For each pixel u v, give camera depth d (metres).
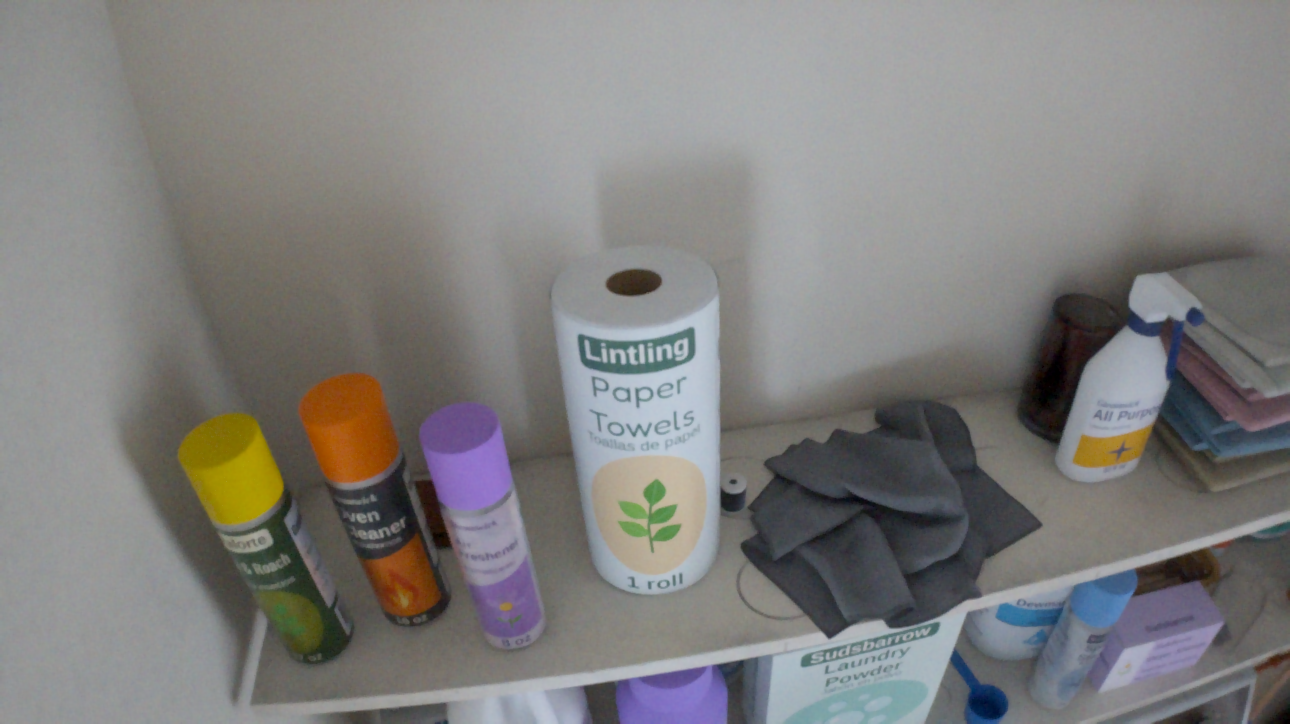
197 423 0.636
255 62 0.559
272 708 0.603
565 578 0.709
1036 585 0.667
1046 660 0.889
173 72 0.548
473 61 0.594
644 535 0.640
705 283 0.561
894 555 0.689
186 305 0.637
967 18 0.628
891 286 0.787
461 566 0.591
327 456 0.544
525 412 0.809
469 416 0.542
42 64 0.424
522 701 0.755
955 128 0.691
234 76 0.562
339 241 0.665
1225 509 0.711
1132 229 0.789
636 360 0.535
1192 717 1.183
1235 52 0.672
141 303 0.557
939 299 0.806
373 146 0.620
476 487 0.532
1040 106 0.688
